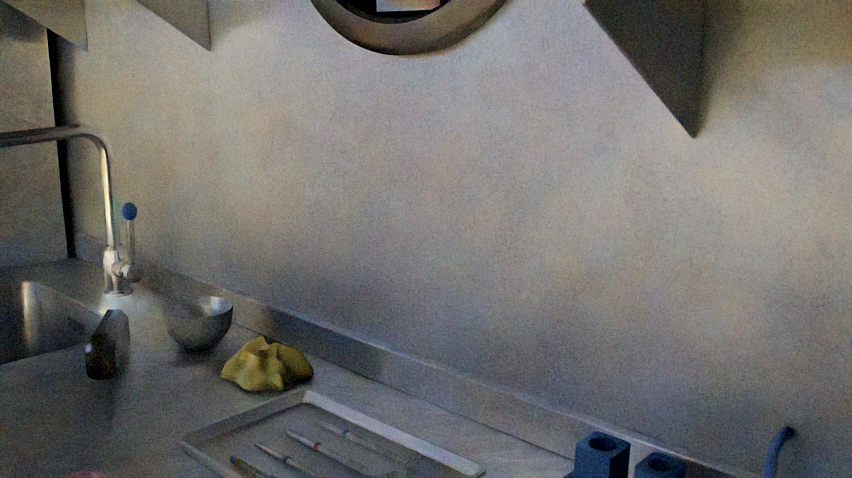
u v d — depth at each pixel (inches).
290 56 41.17
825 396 25.32
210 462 30.58
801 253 25.13
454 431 34.66
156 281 54.30
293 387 39.09
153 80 51.29
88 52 57.16
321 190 41.26
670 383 29.18
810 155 24.43
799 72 24.23
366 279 39.99
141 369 41.09
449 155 34.78
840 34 23.22
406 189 36.96
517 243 33.02
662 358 29.24
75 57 58.79
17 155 59.20
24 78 58.63
